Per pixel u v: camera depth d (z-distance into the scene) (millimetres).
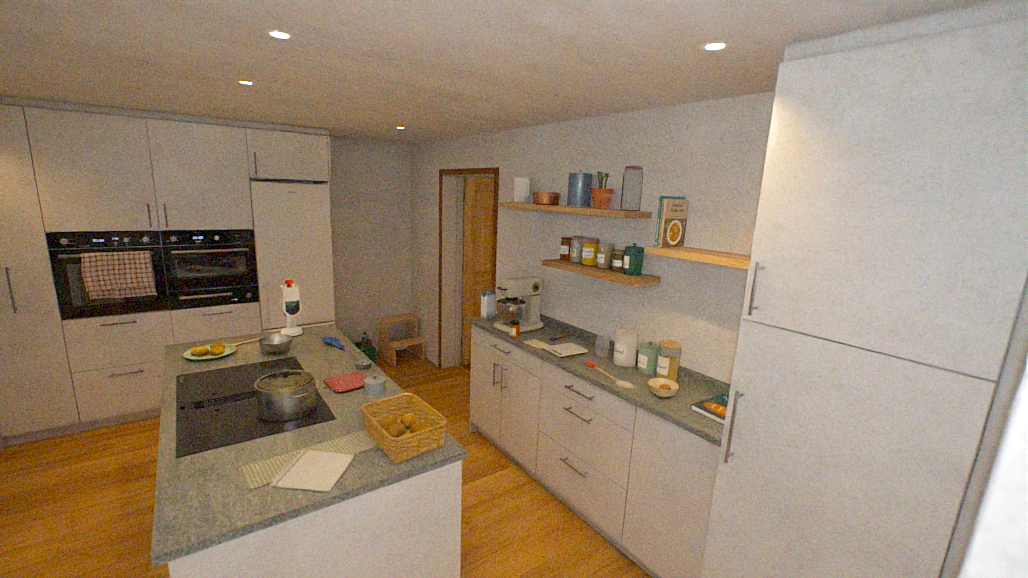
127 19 1329
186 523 1221
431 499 1578
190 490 1352
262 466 1480
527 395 2841
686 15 1145
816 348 1306
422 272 4889
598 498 2405
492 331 3047
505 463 3130
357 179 4585
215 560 1198
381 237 4851
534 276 3137
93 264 3036
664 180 2353
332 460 1518
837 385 1271
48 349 3036
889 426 1181
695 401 2098
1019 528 416
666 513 2050
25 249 2878
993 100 973
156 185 3201
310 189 3780
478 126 3304
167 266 3332
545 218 3152
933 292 1085
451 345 4746
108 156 3022
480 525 2537
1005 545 424
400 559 1552
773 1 1041
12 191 2793
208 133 3317
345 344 2657
